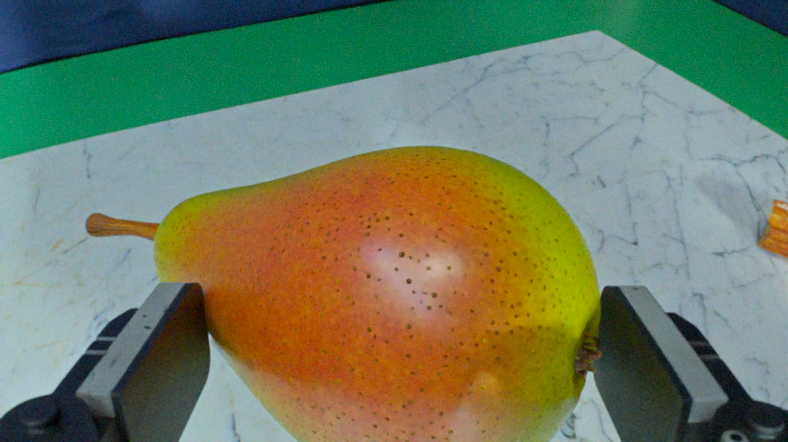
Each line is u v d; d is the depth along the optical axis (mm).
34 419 78
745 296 251
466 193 101
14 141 350
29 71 420
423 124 357
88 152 336
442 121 359
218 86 398
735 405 83
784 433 77
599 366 122
